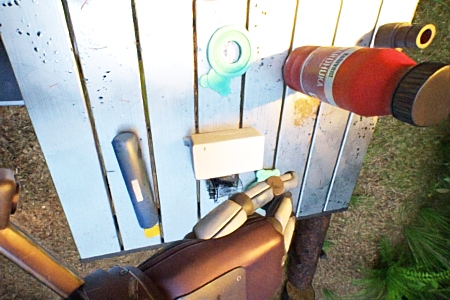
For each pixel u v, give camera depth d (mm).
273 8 312
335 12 337
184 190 403
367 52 229
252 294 124
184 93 330
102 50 281
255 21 313
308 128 417
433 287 1673
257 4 305
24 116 934
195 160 337
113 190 367
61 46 269
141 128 336
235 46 321
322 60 273
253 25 315
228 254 117
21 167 1016
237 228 129
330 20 341
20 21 250
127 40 284
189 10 287
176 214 422
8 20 247
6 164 995
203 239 122
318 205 518
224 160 350
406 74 192
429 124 199
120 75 298
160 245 443
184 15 288
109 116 317
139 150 324
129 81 304
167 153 364
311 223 1497
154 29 286
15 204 75
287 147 423
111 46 282
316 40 348
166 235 437
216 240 121
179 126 350
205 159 340
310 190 490
